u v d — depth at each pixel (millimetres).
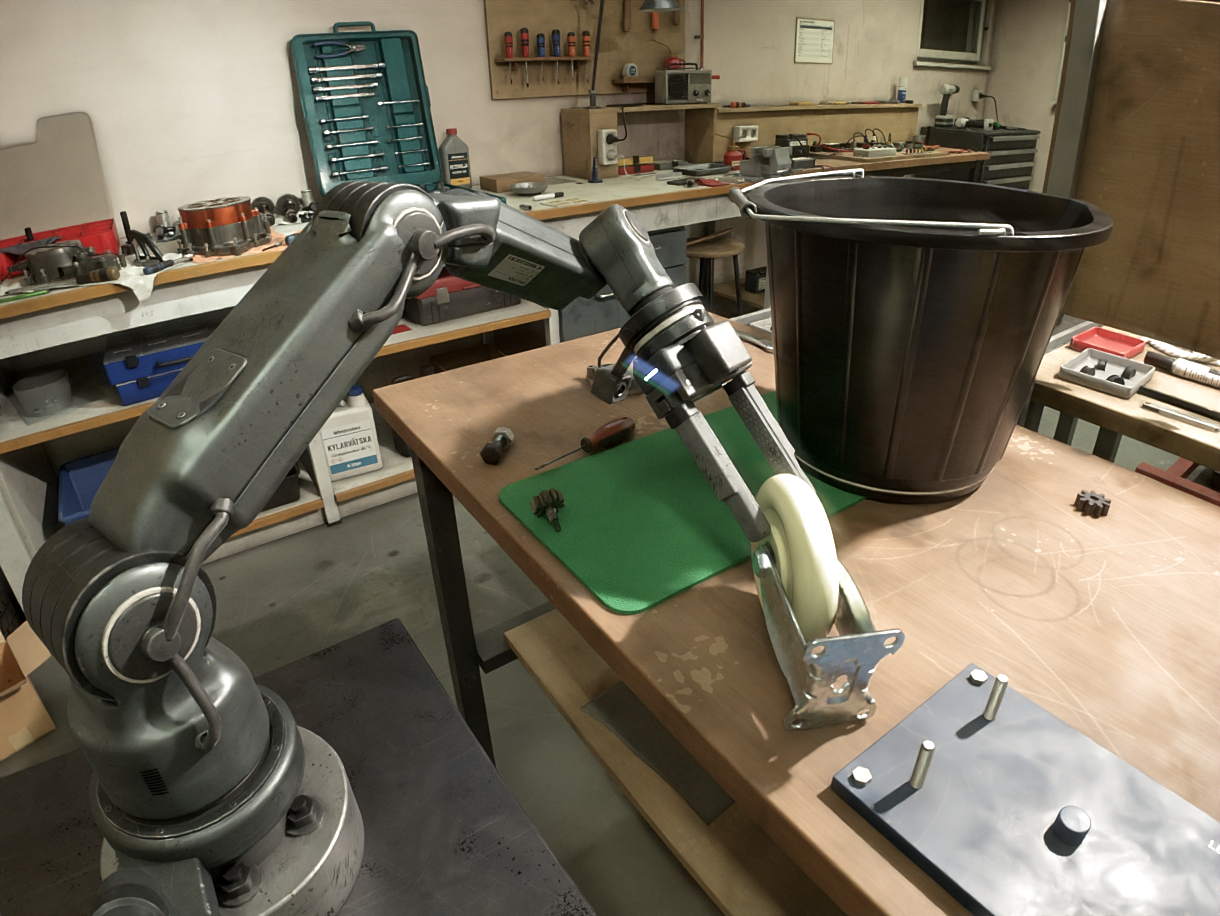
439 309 2328
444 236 374
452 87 2656
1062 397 908
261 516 2135
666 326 498
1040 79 4308
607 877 1237
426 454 818
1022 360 589
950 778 394
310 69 2272
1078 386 918
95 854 397
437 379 992
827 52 3677
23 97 1886
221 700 321
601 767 1452
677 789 905
